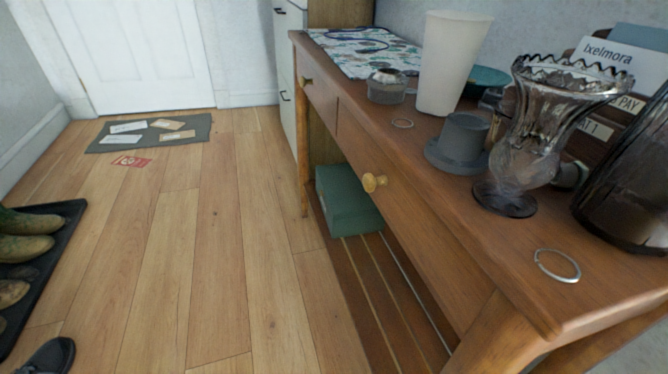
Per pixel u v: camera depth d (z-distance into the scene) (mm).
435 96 433
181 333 969
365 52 724
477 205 286
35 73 1844
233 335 971
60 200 1449
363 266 954
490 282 267
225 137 2024
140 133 2003
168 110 2316
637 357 451
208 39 2083
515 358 254
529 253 240
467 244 266
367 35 911
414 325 805
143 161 1746
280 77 1734
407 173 350
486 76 573
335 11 1016
